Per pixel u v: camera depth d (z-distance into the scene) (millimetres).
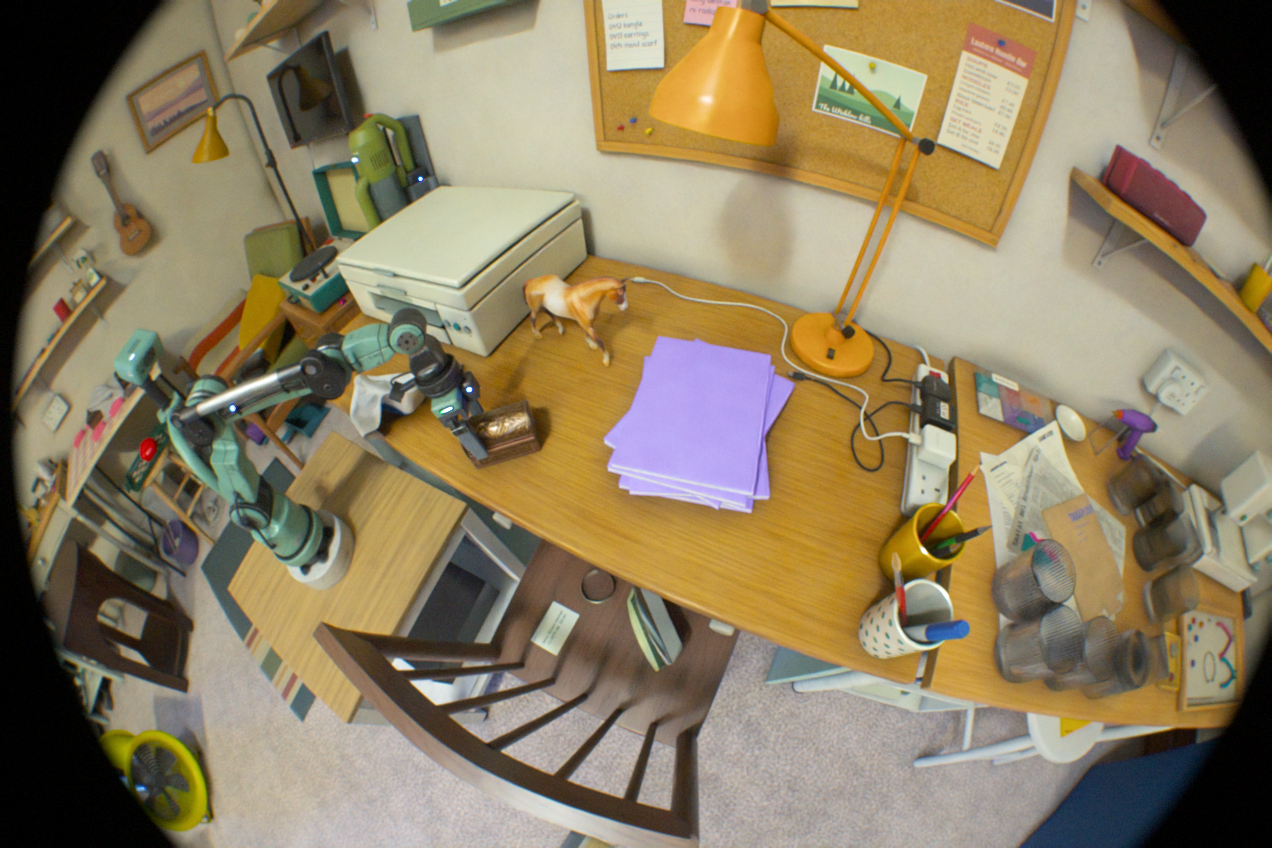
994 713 803
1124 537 414
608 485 531
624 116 613
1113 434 547
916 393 586
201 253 1086
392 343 379
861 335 671
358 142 672
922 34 326
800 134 523
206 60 618
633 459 490
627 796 281
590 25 490
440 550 619
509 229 646
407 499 670
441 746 230
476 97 683
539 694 952
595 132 654
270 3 340
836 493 515
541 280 600
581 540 485
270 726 745
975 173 430
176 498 1053
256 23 384
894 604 335
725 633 472
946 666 362
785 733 875
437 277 567
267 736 719
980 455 539
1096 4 144
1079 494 476
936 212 504
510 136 739
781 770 811
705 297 770
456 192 796
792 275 736
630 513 506
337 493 672
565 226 743
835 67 317
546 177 793
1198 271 209
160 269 900
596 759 846
